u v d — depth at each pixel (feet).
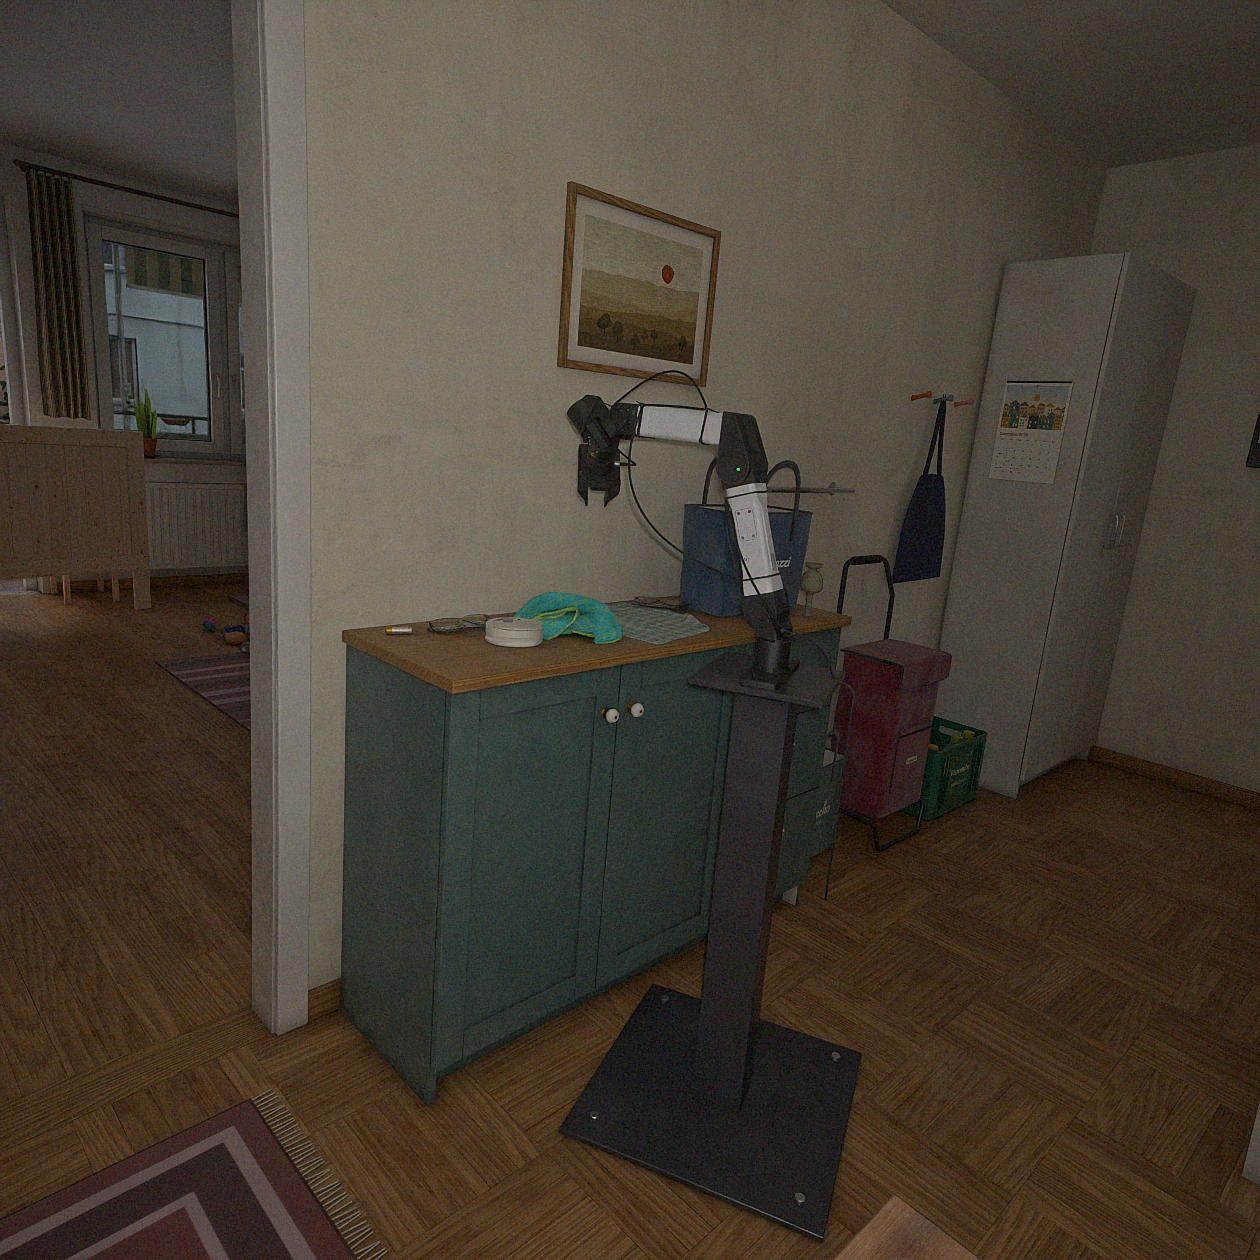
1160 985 7.587
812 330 8.591
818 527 9.400
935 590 11.598
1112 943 8.170
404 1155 5.210
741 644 6.720
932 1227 1.928
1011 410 10.938
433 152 5.550
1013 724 11.302
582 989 6.279
